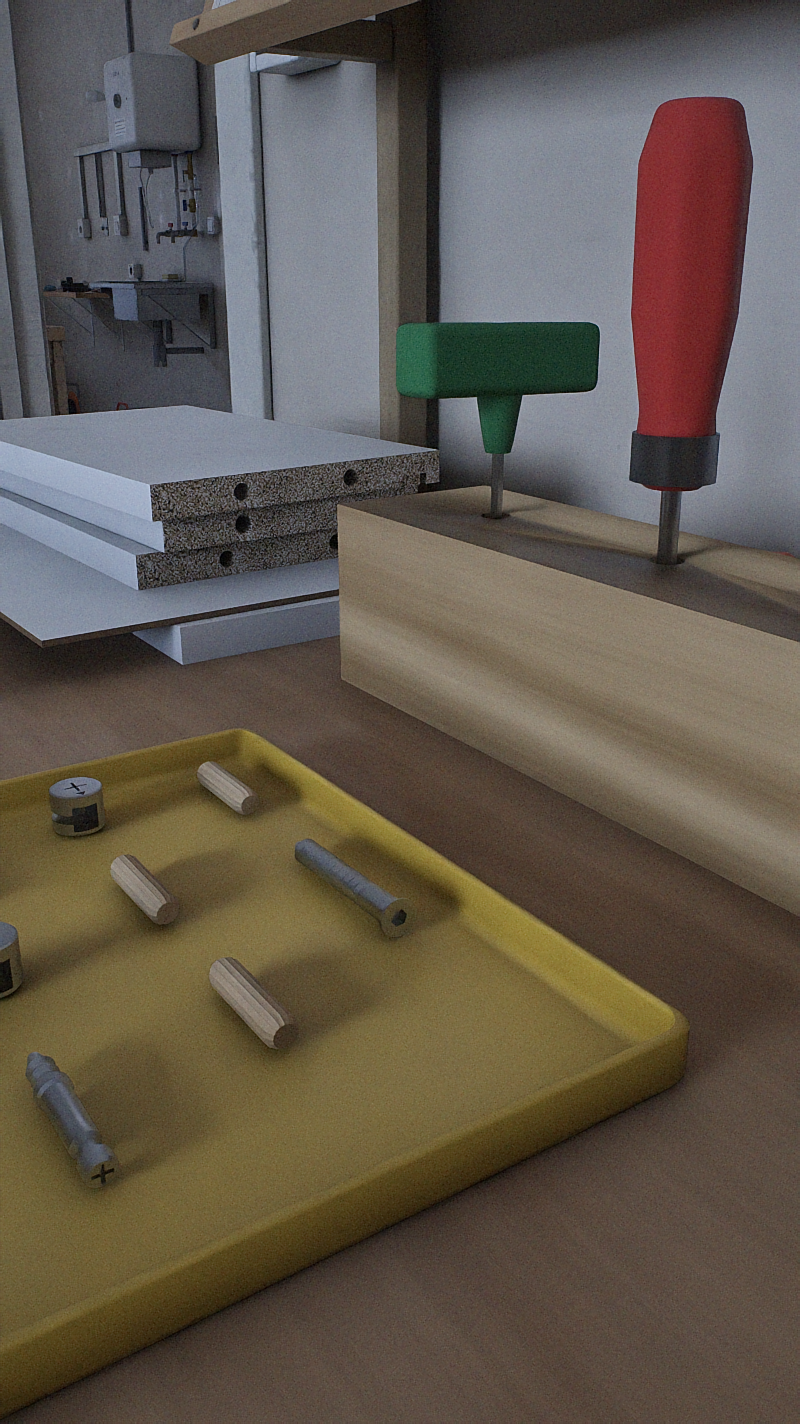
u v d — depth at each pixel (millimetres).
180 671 492
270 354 1005
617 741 350
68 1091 227
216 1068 244
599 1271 199
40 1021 260
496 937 289
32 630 481
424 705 434
